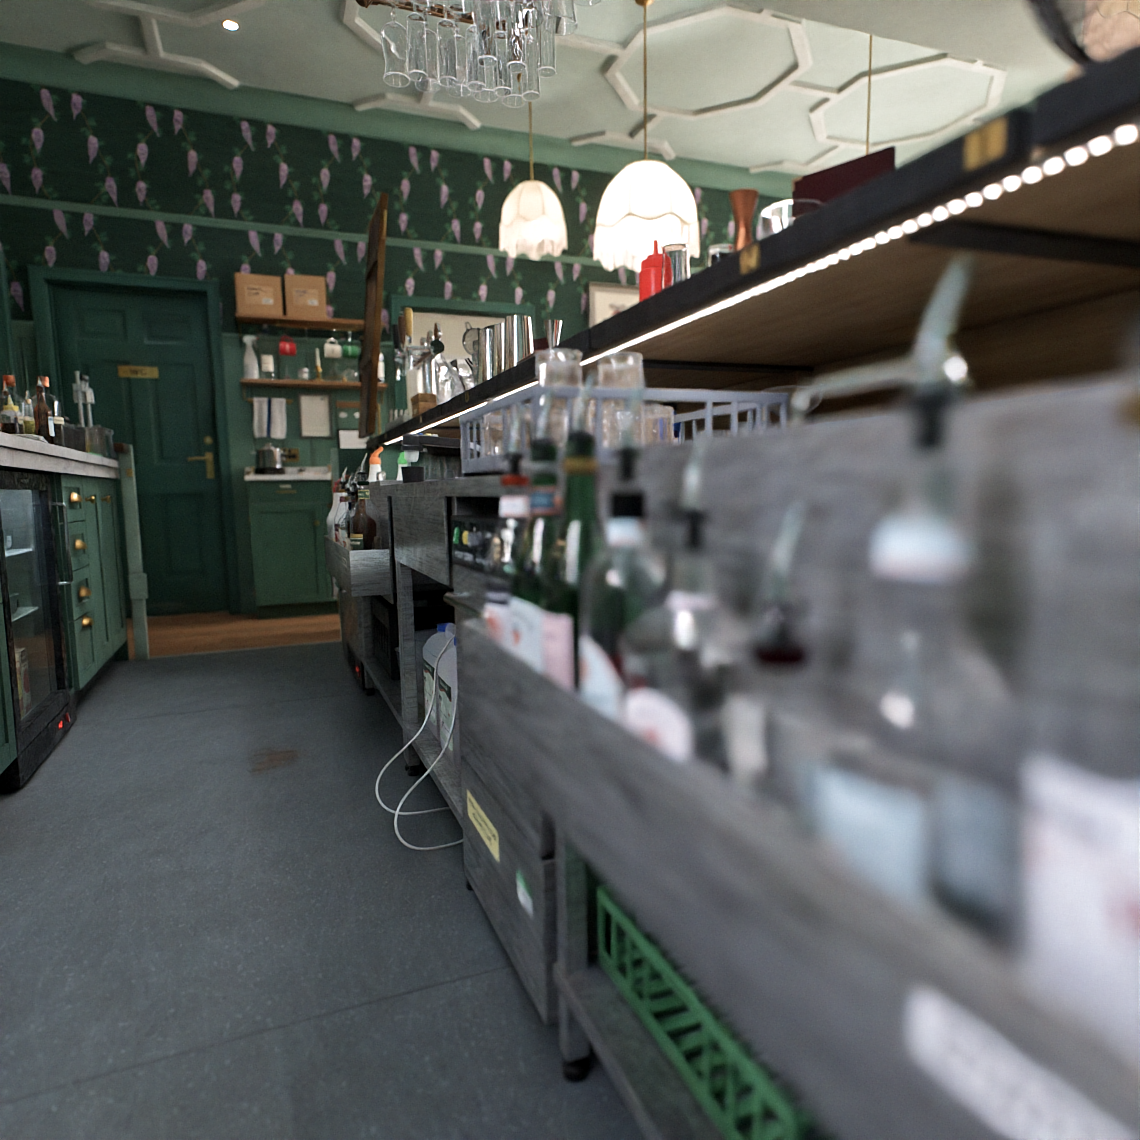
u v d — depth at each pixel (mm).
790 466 497
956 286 319
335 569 2495
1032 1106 240
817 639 482
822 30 4285
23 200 4474
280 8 4004
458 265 5426
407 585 2064
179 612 5070
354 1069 1054
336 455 3938
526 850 1091
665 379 1679
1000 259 833
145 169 4692
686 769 426
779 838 350
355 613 3034
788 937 349
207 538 5090
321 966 1282
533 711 672
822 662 479
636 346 1282
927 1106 279
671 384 1763
